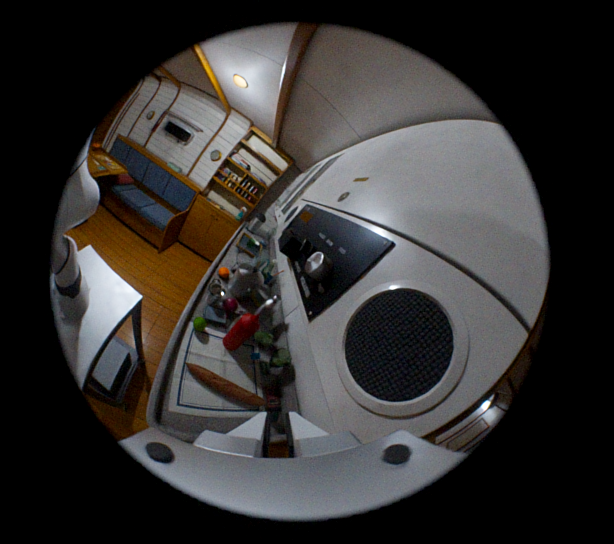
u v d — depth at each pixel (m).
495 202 0.056
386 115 0.311
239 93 0.641
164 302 1.097
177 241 1.787
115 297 0.260
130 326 0.673
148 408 0.140
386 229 0.179
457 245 0.089
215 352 0.450
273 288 1.077
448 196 0.110
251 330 0.451
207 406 0.280
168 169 1.182
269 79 0.393
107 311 0.210
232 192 1.668
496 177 0.050
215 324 0.543
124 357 0.382
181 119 0.997
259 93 0.572
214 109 1.036
